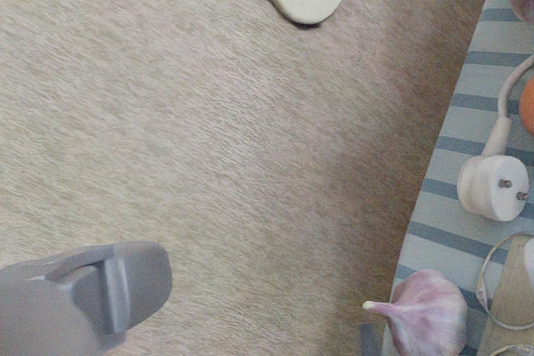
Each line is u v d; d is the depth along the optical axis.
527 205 0.501
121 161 0.542
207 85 0.573
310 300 0.667
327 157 0.653
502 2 0.566
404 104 0.696
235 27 0.579
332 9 0.619
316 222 0.657
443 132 0.571
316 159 0.646
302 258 0.654
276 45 0.604
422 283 0.498
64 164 0.518
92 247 0.226
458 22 0.720
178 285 0.585
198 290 0.597
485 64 0.560
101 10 0.516
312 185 0.648
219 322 0.613
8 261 0.506
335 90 0.646
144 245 0.242
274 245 0.634
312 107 0.635
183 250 0.583
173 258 0.579
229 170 0.596
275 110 0.613
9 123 0.492
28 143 0.501
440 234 0.545
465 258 0.523
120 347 0.564
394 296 0.515
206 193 0.587
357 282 0.697
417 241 0.558
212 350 0.614
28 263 0.214
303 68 0.623
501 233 0.509
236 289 0.618
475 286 0.511
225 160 0.592
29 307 0.145
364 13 0.652
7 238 0.503
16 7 0.484
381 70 0.673
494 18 0.567
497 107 0.541
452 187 0.549
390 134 0.692
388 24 0.669
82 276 0.197
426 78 0.707
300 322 0.664
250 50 0.590
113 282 0.226
